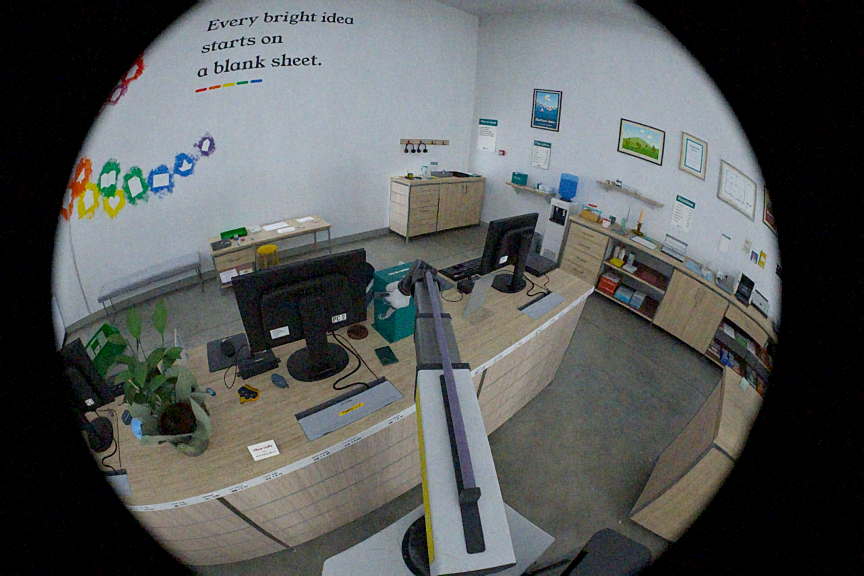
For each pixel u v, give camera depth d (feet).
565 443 5.738
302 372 3.334
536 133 13.372
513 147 14.758
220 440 2.375
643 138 9.121
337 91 11.000
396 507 4.535
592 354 8.431
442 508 1.001
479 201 17.059
